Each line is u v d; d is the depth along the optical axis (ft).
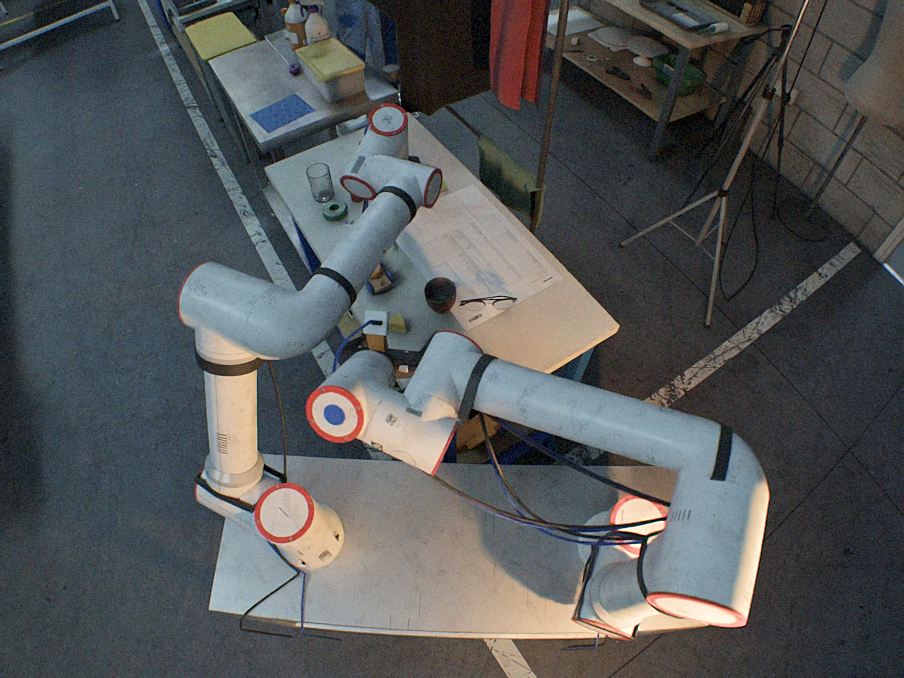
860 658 4.931
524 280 4.335
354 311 4.170
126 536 5.787
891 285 7.990
